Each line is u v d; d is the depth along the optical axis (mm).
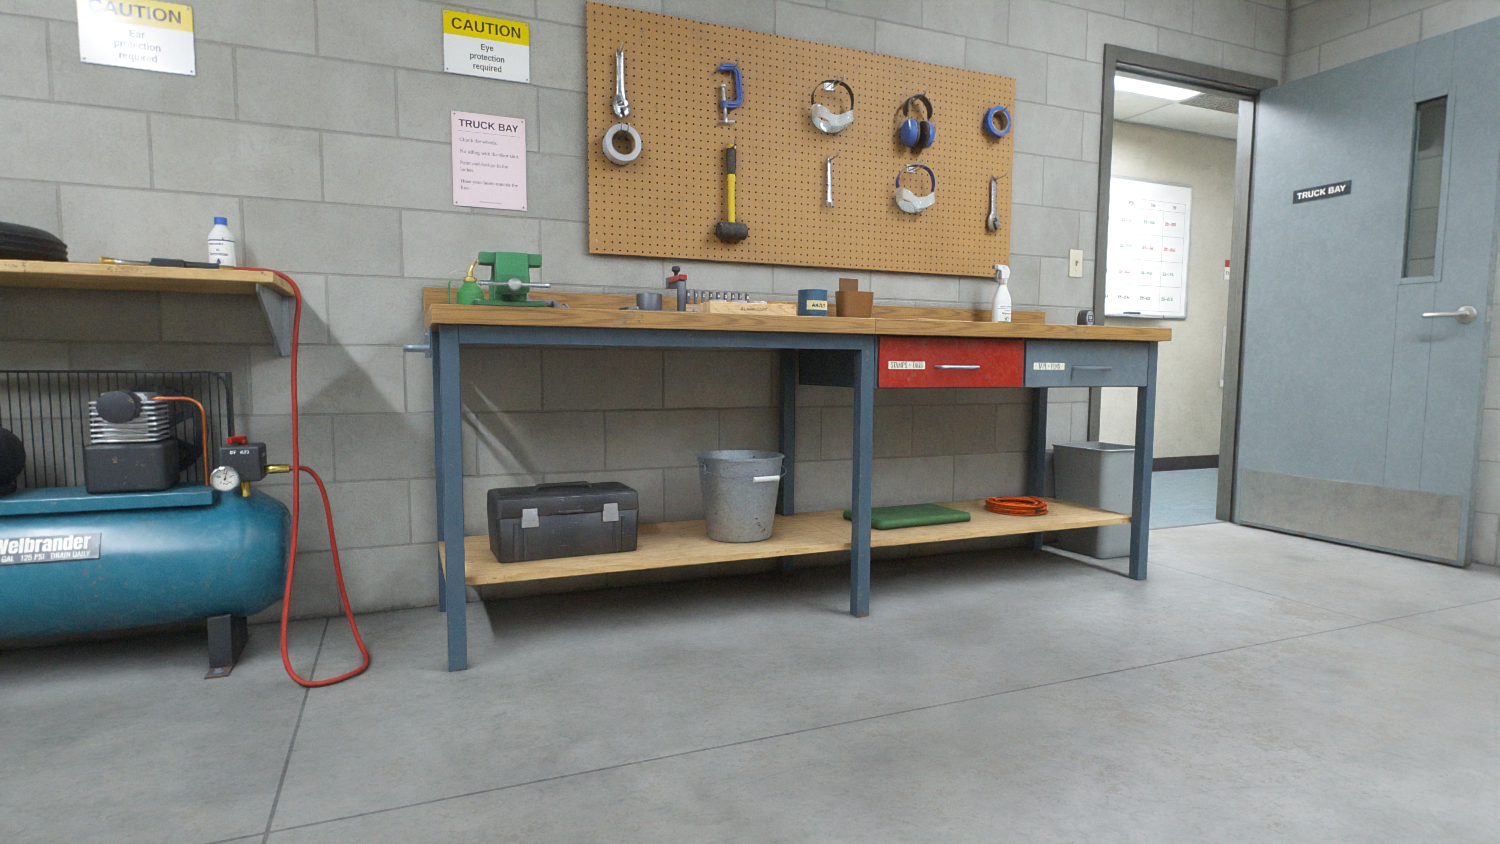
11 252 1813
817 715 1792
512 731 1704
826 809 1413
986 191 3239
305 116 2325
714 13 2769
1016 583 2892
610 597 2685
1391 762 1595
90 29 2116
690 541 2515
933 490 3289
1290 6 3856
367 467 2464
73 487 2045
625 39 2636
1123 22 3473
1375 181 3379
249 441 2337
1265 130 3799
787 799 1445
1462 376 3121
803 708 1828
